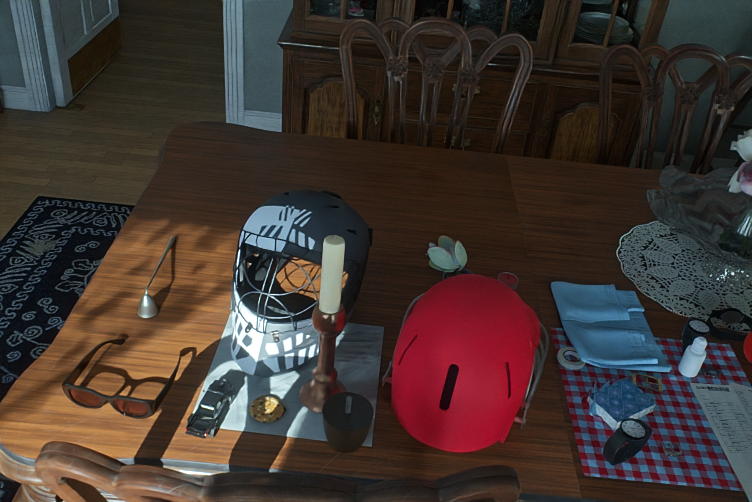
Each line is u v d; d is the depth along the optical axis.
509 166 1.823
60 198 2.936
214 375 1.149
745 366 1.281
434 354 0.979
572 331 1.294
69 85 3.621
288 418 1.091
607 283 1.449
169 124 3.567
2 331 2.289
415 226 1.558
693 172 2.107
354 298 1.244
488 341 0.983
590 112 2.938
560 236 1.576
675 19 3.185
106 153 3.278
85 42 3.755
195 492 0.729
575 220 1.637
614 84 2.877
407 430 1.037
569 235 1.583
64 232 2.749
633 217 1.670
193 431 1.032
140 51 4.307
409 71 2.876
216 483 0.733
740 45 3.235
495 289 1.065
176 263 1.378
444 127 3.004
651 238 1.602
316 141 1.841
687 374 1.239
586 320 1.336
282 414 1.088
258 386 1.138
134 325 1.228
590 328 1.312
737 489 1.056
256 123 3.542
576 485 1.038
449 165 1.799
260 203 1.578
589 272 1.474
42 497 1.074
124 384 1.118
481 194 1.695
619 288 1.438
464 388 0.961
